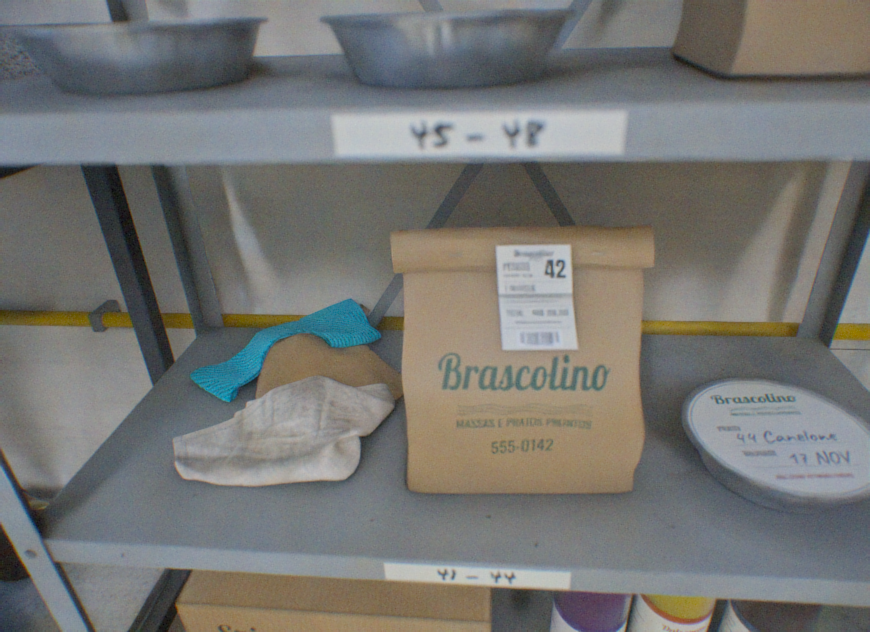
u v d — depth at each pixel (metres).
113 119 0.331
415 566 0.496
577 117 0.309
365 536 0.517
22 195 0.870
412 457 0.538
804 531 0.508
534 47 0.375
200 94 0.388
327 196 0.831
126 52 0.372
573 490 0.550
